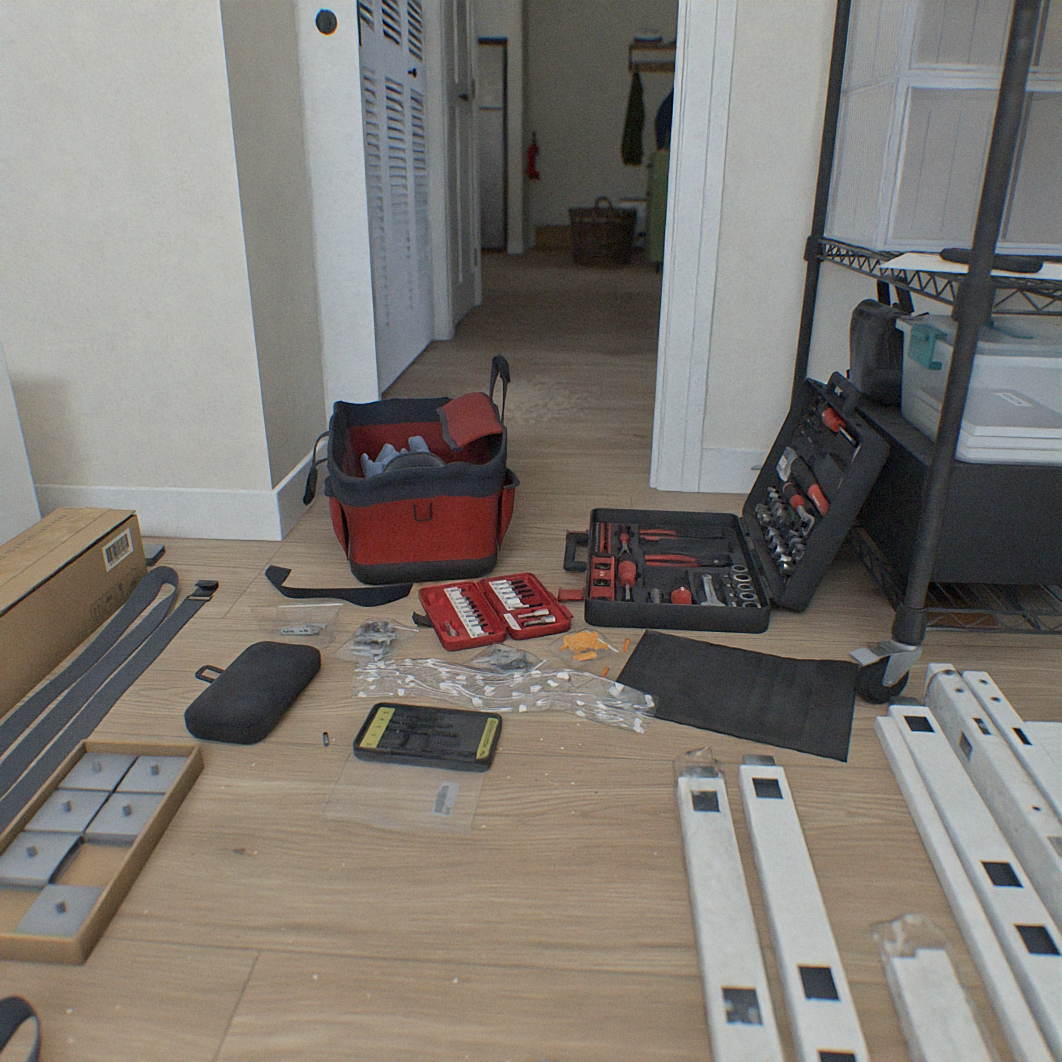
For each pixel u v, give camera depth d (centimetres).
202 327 149.0
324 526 169.8
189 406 154.8
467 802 95.4
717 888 79.0
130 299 147.8
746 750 104.3
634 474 200.3
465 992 72.9
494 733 103.7
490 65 710.2
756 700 113.1
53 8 130.4
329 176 173.7
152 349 151.1
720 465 186.5
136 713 110.4
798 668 120.6
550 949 77.1
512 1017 70.7
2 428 133.7
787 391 180.6
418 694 114.0
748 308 174.5
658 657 123.1
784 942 74.8
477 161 433.1
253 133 144.7
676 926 79.5
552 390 277.0
